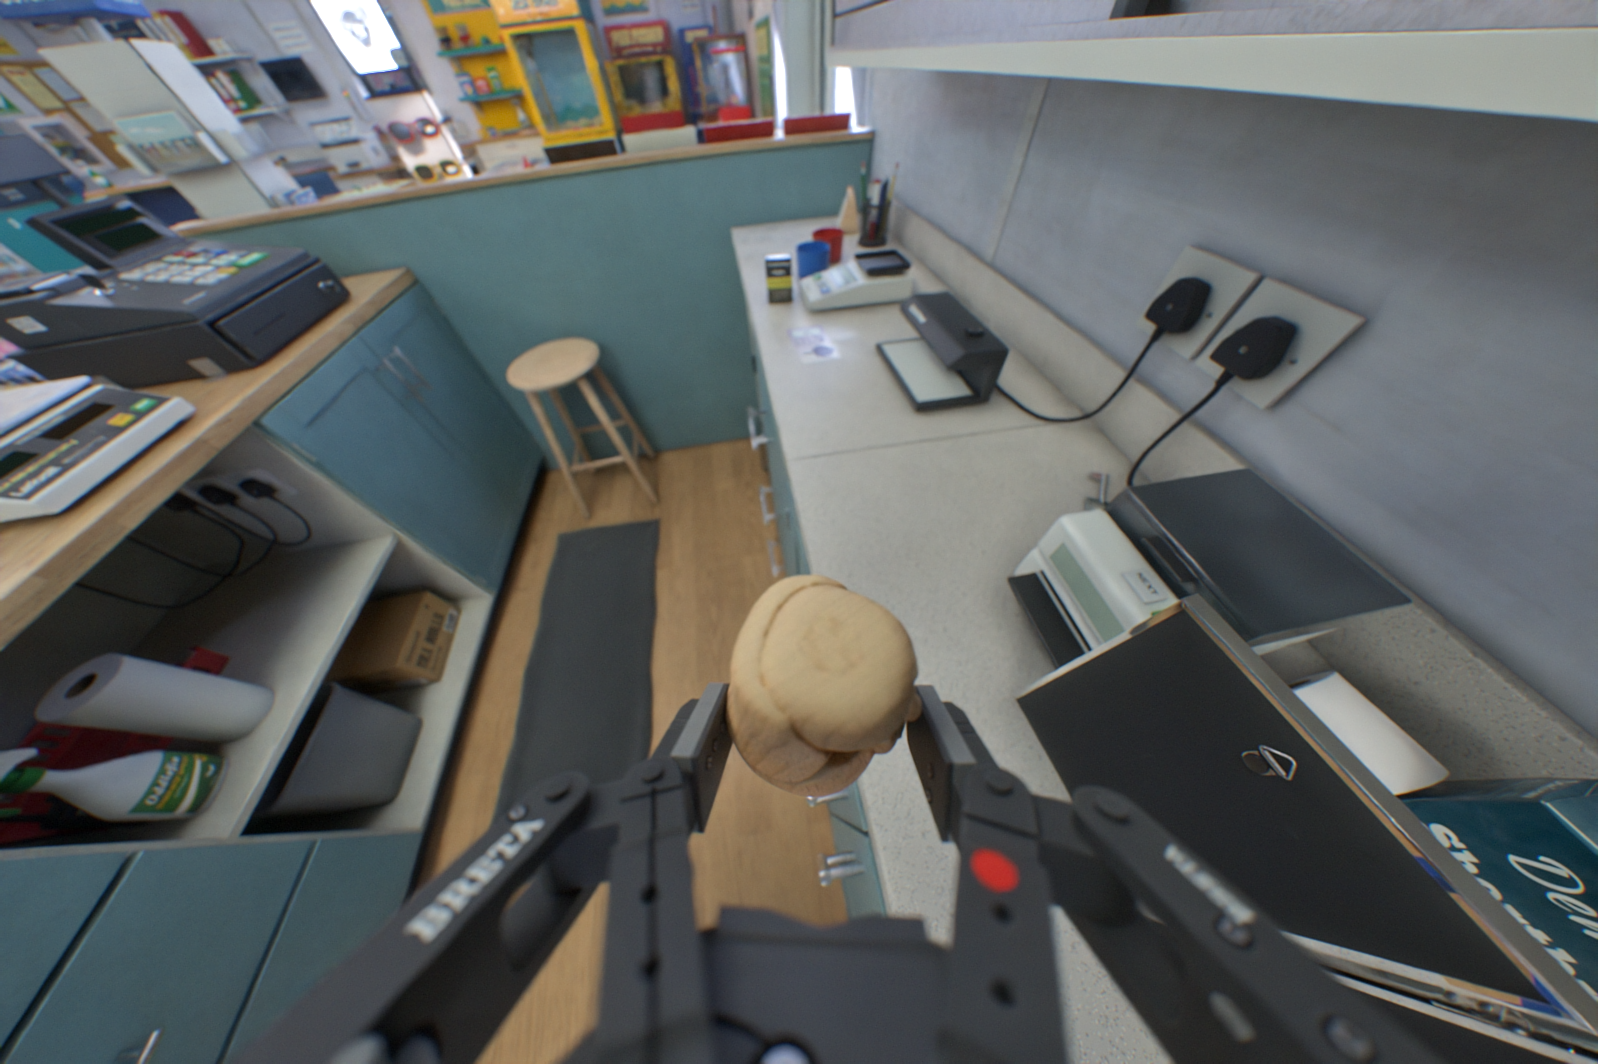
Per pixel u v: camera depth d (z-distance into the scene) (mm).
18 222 2864
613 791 82
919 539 431
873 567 413
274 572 970
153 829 627
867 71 1266
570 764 1098
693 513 1660
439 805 1048
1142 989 55
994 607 377
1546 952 98
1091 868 63
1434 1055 124
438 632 1195
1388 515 284
